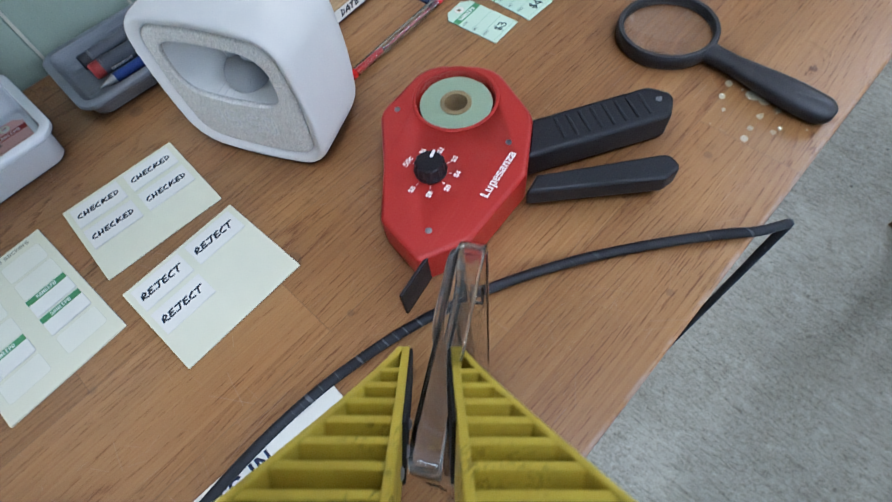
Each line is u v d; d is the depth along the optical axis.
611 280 0.343
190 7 0.307
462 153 0.362
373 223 0.380
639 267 0.346
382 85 0.446
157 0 0.315
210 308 0.357
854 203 1.356
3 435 0.328
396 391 0.139
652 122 0.370
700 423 1.136
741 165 0.377
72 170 0.429
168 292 0.365
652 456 1.113
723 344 1.212
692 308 0.330
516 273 0.343
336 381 0.320
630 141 0.382
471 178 0.351
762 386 1.161
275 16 0.308
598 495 0.100
